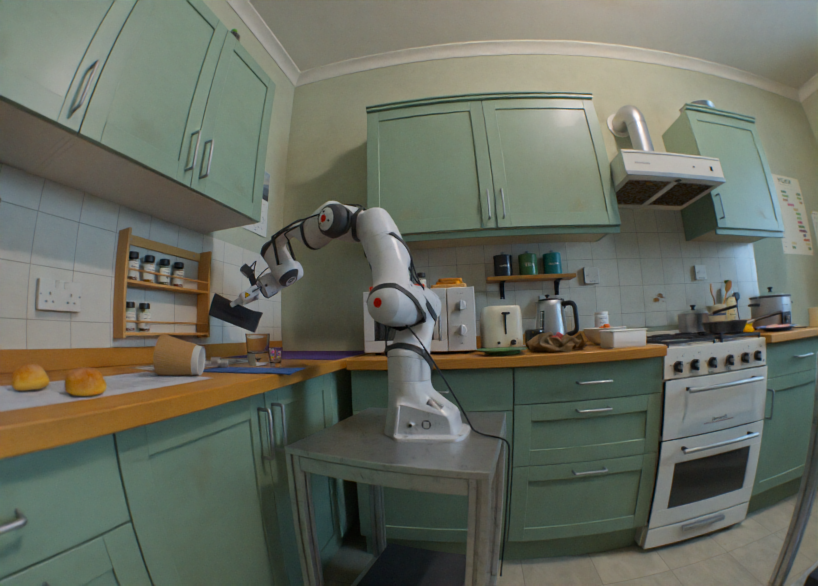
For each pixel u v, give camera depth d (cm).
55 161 52.8
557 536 105.6
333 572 112.1
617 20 136.5
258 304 173.4
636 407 103.8
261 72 116.8
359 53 189.0
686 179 114.6
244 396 67.0
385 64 194.7
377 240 87.8
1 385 34.8
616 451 104.1
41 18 27.5
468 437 77.6
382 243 87.2
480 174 146.9
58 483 26.3
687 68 151.2
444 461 63.3
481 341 150.1
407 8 150.7
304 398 103.7
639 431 103.4
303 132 203.9
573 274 154.6
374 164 157.5
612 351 103.9
